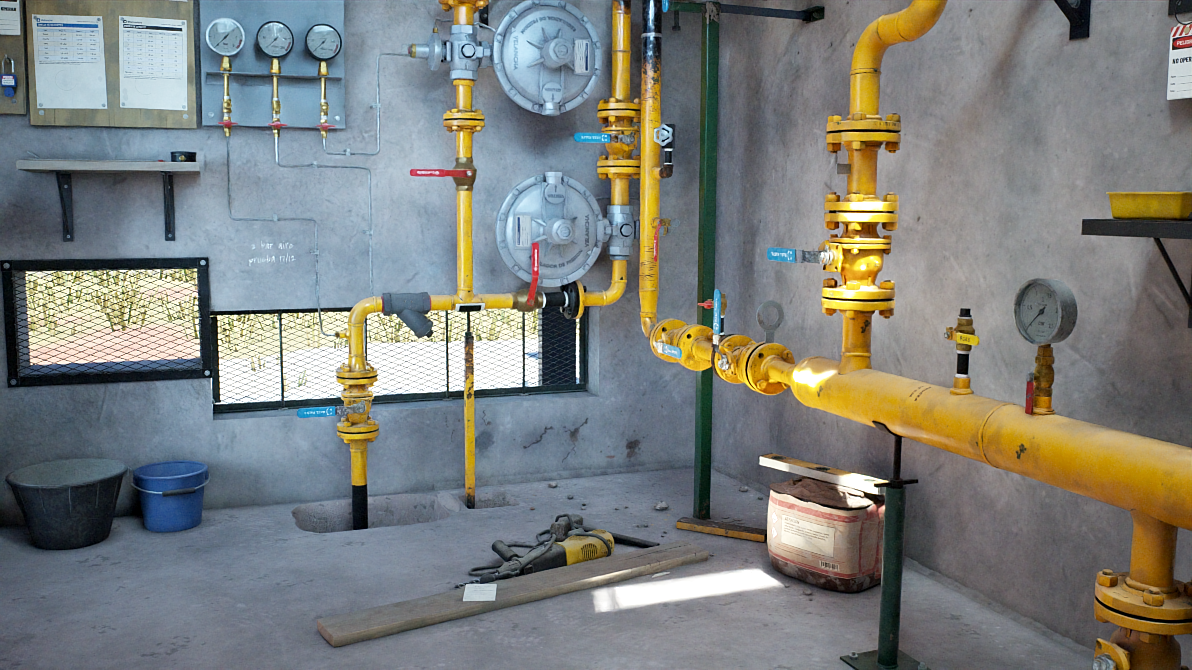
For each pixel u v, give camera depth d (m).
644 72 3.128
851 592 2.569
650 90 3.125
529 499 3.376
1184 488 1.406
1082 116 2.167
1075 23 2.155
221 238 3.153
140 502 3.003
